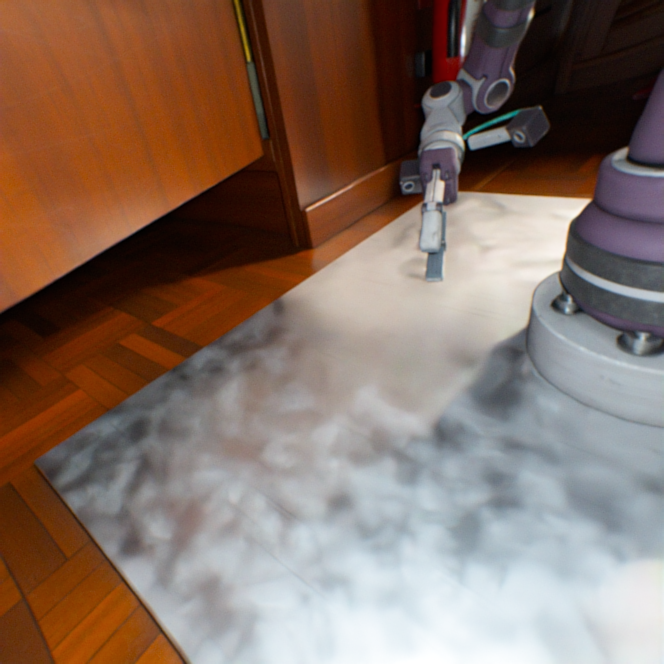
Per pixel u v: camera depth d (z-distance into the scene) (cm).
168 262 74.2
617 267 26.7
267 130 74.9
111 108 35.7
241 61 53.6
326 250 67.3
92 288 70.0
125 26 36.9
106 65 35.2
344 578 23.6
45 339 57.5
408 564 23.6
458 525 25.0
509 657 19.7
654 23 129.1
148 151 39.9
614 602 21.0
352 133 70.6
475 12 69.4
